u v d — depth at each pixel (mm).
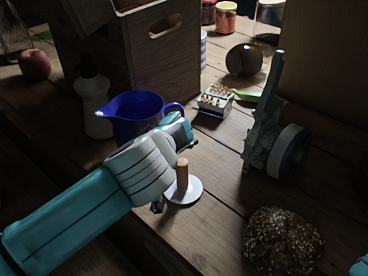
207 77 873
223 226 524
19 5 620
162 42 642
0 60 968
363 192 547
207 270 470
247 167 594
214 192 576
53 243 301
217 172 612
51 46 1033
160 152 355
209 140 681
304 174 603
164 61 669
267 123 574
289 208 547
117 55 614
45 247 299
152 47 629
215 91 752
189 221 532
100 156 653
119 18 551
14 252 289
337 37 635
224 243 501
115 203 322
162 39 639
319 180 592
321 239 480
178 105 613
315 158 634
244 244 478
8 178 700
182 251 493
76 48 722
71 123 736
